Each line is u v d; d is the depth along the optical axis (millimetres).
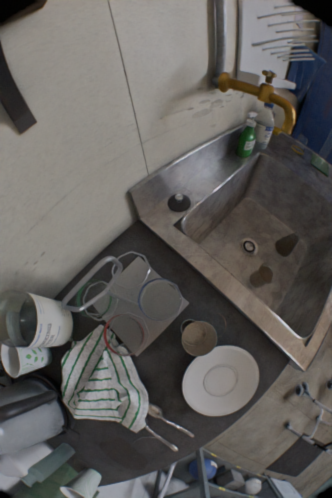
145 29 72
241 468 424
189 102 234
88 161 206
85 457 165
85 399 212
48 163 162
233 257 574
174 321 300
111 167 245
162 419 211
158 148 284
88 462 157
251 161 457
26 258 224
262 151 469
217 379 240
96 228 320
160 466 160
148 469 155
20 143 114
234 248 587
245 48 136
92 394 220
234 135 408
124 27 60
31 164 143
